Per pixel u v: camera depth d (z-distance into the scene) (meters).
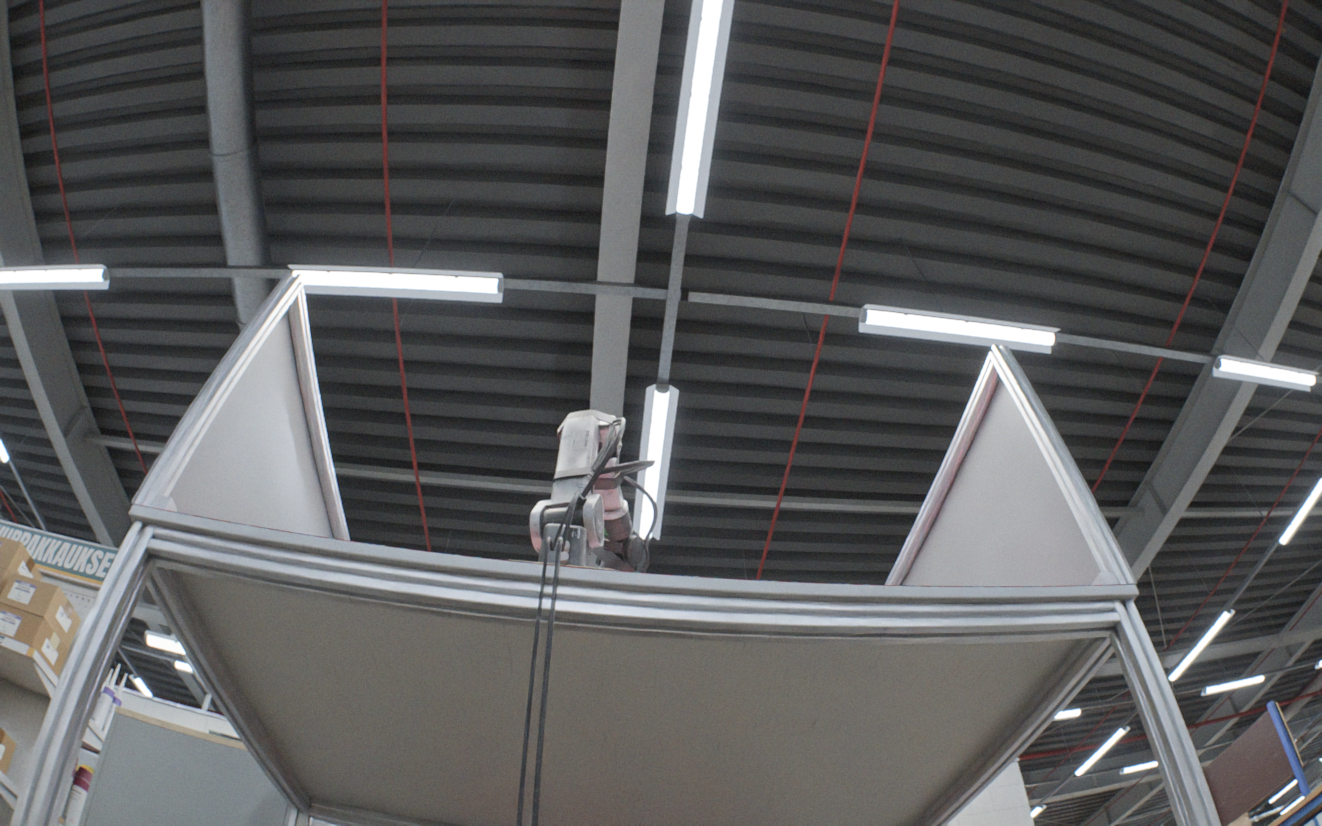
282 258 5.793
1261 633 10.757
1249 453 7.871
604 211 5.111
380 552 0.883
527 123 5.290
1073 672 1.074
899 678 1.089
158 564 0.828
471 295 4.729
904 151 5.541
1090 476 7.813
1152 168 5.598
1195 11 4.655
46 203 5.084
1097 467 7.773
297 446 1.500
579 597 0.905
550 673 1.037
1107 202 5.795
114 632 0.718
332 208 5.629
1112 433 7.435
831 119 5.501
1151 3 4.663
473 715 1.116
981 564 1.547
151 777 1.530
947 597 0.970
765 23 4.909
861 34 4.964
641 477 5.667
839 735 1.194
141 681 7.756
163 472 0.899
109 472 7.177
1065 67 5.117
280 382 1.378
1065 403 7.146
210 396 1.041
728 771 1.260
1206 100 5.147
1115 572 1.044
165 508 0.853
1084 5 4.735
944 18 4.915
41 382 5.615
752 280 6.205
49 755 0.536
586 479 1.136
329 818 1.371
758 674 1.055
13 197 4.821
